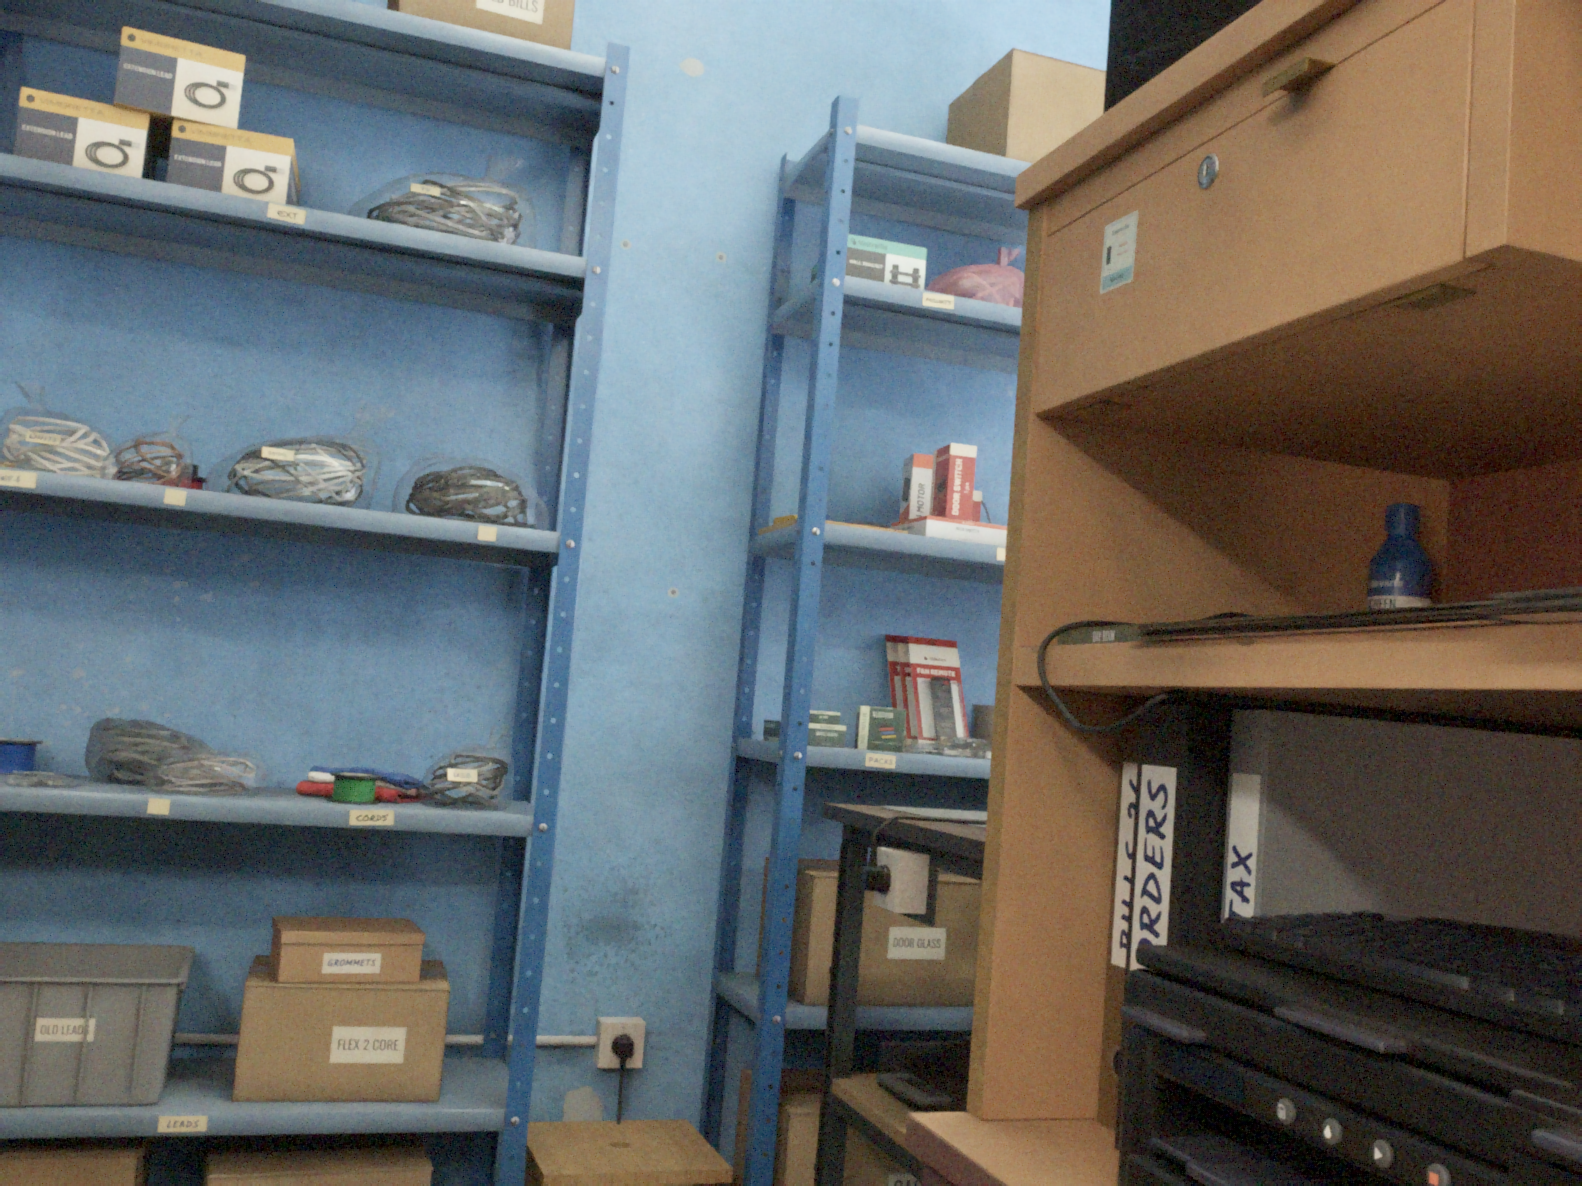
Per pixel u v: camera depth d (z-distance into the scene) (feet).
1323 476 3.950
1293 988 2.536
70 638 7.188
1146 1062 2.842
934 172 8.169
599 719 8.032
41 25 7.227
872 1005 7.459
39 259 7.236
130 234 7.290
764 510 8.340
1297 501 3.917
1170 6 4.096
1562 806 3.432
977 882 7.698
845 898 6.880
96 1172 6.236
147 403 7.363
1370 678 2.403
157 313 7.402
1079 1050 3.611
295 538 7.487
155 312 7.399
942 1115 3.538
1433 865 3.295
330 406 7.655
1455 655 2.231
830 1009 6.869
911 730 8.293
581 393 7.035
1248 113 2.917
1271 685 2.647
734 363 8.405
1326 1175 2.602
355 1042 6.668
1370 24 2.588
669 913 8.101
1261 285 2.804
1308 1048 2.394
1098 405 3.467
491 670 7.854
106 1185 6.245
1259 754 3.188
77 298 7.283
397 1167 6.693
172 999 6.387
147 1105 6.357
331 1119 6.489
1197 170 3.060
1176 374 3.153
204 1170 6.719
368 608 7.661
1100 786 3.671
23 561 7.139
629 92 8.287
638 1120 7.815
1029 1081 3.561
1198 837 3.263
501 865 7.744
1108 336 3.343
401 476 7.754
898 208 8.718
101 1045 6.280
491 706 7.843
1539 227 2.248
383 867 7.614
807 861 8.081
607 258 7.115
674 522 8.235
